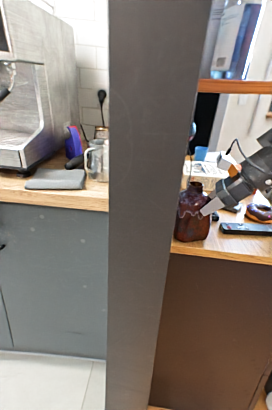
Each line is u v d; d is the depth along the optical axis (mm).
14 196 658
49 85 769
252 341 795
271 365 838
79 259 796
